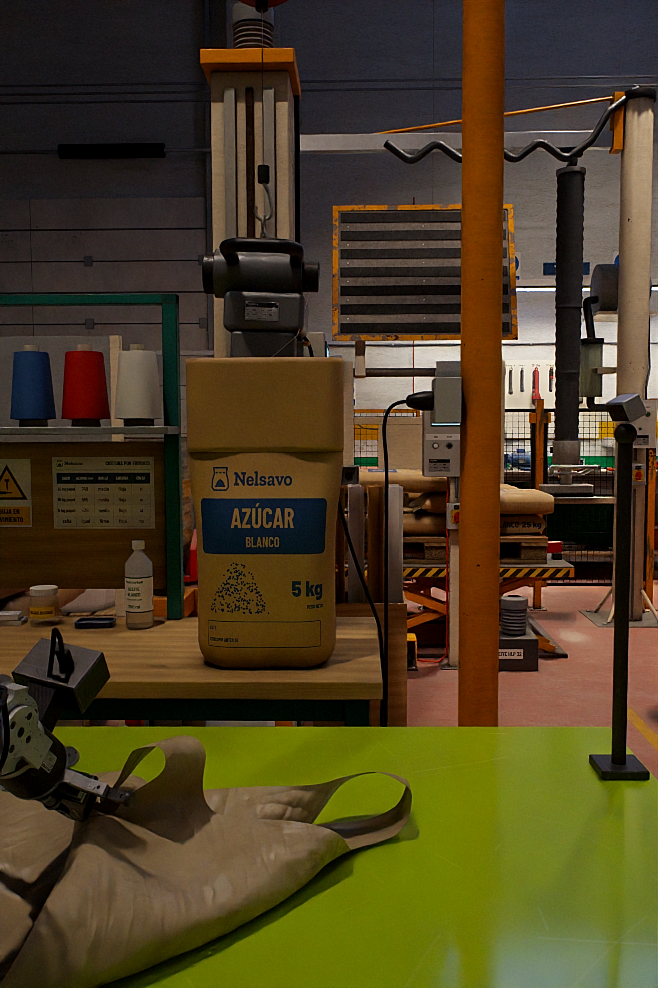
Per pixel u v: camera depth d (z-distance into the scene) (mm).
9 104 7492
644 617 5885
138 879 752
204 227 7756
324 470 1439
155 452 1832
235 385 1430
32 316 7856
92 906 698
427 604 4917
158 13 7695
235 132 2519
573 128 7669
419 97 7686
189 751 853
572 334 5659
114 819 839
